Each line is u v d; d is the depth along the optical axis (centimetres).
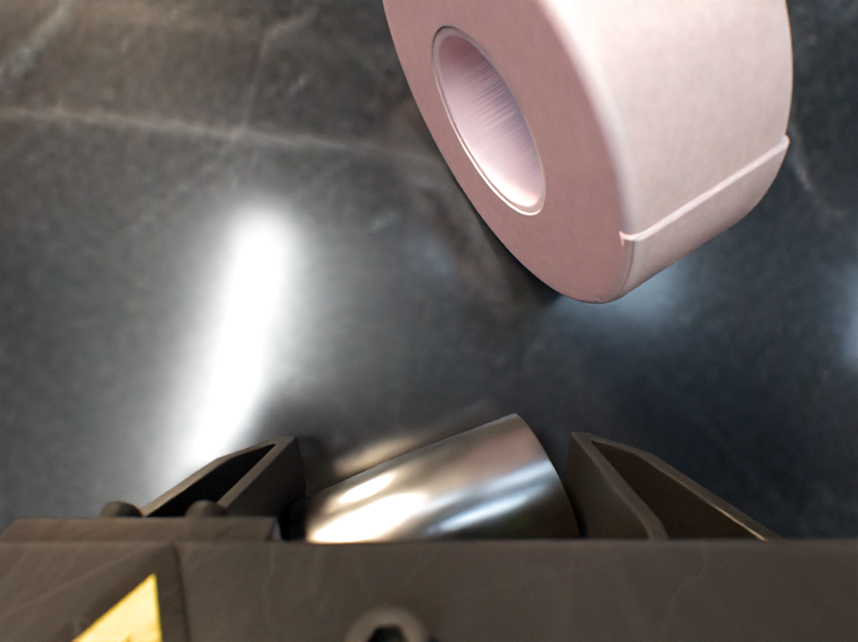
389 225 12.1
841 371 12.4
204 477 9.1
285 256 11.9
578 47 5.4
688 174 6.3
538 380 12.0
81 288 11.7
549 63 5.9
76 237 11.7
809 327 12.4
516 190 9.8
